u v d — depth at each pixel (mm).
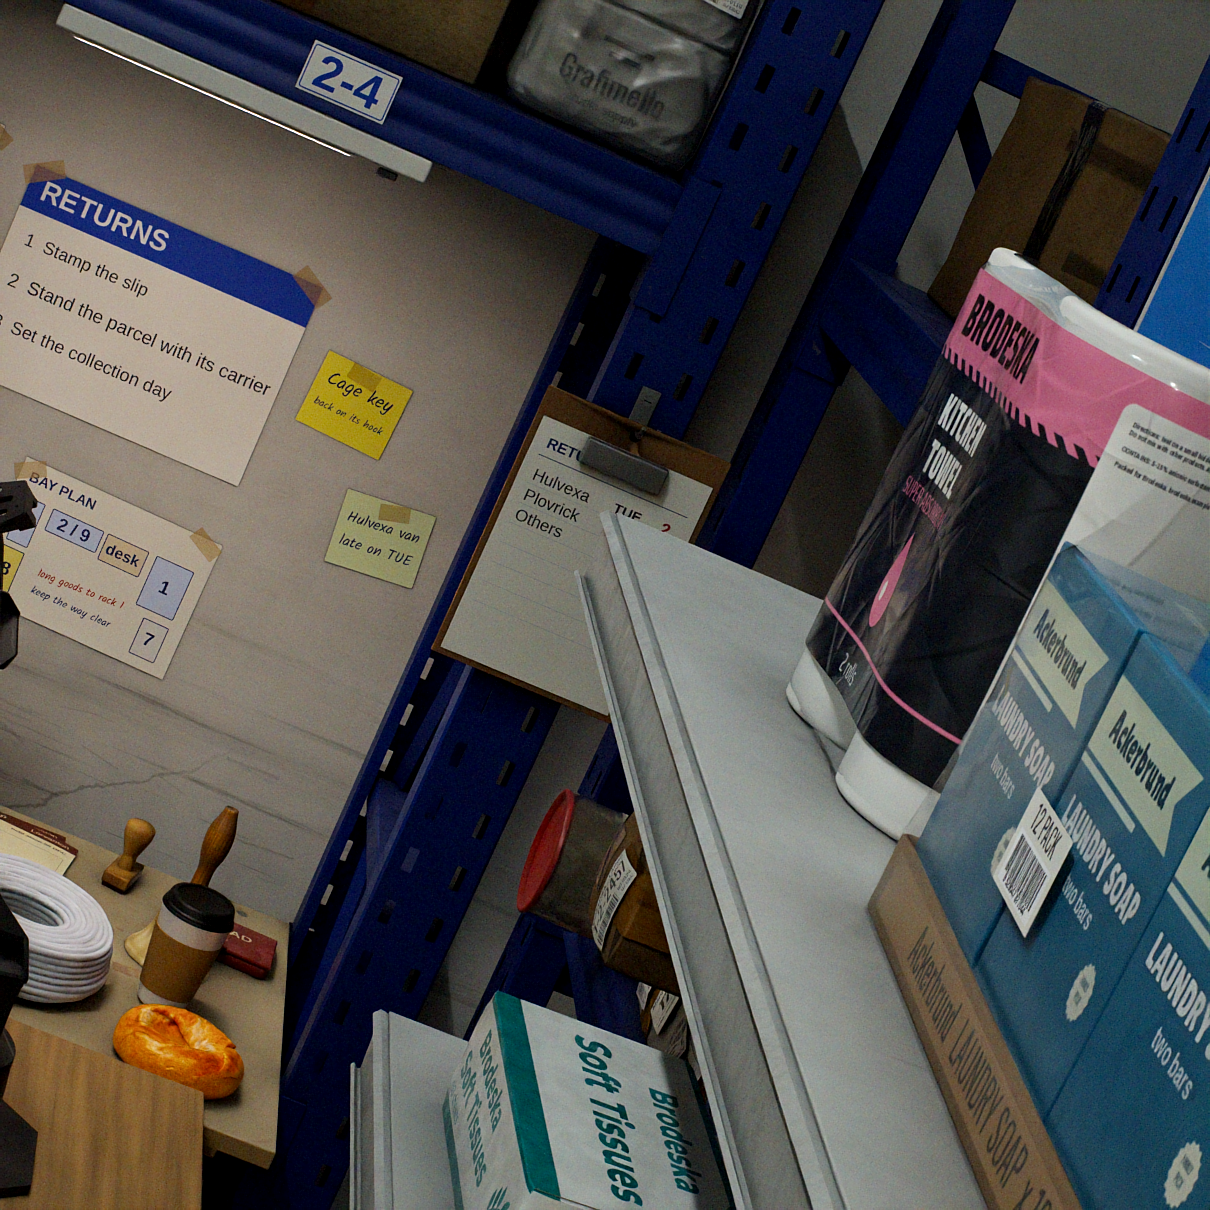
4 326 2759
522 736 2414
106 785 2875
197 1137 2211
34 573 2817
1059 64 2806
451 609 2362
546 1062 1458
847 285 2381
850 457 2874
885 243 2411
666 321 2347
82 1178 2060
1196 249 1620
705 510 2364
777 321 2836
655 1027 2034
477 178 2307
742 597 1507
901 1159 846
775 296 2830
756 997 936
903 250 2832
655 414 2363
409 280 2791
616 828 2203
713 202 2326
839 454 2873
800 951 994
